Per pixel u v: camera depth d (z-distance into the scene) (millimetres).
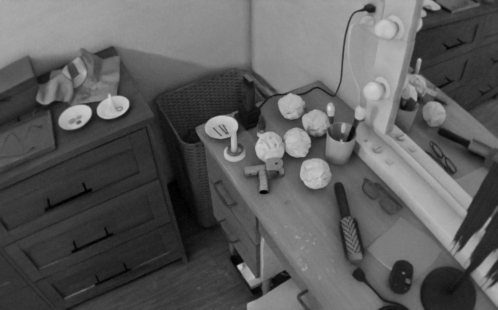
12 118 1179
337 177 1147
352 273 946
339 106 1352
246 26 1732
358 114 1072
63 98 1228
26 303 1414
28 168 1040
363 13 1100
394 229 1025
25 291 1356
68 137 1121
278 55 1640
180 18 1537
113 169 1245
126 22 1422
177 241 1672
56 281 1419
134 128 1163
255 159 1194
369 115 1178
